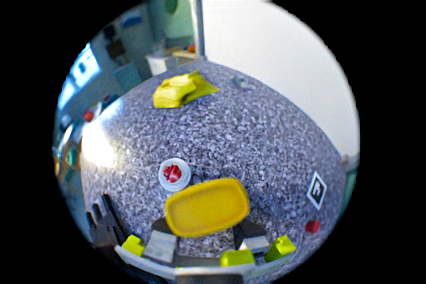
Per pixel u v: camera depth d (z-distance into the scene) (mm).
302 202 159
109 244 82
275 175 205
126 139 273
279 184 193
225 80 403
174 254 52
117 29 560
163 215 174
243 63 408
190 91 323
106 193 185
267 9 103
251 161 227
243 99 334
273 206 171
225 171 219
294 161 216
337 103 146
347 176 193
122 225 148
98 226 104
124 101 388
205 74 440
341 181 143
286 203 168
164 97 341
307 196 163
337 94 129
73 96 715
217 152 242
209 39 416
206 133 269
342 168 165
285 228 137
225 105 319
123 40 844
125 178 212
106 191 188
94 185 191
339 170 167
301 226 126
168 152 246
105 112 371
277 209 165
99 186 193
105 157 243
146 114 320
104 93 1316
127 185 203
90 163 230
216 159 234
